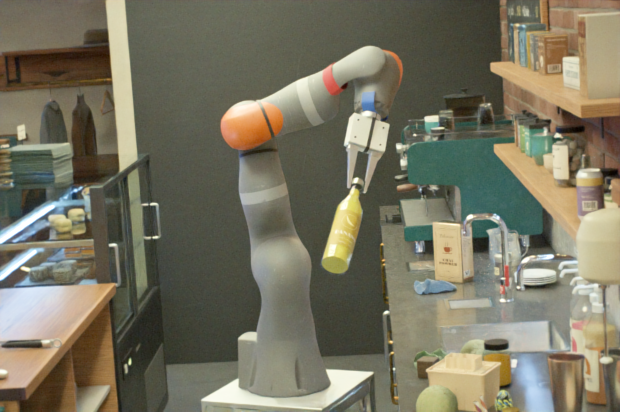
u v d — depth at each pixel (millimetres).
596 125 4494
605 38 3276
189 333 7654
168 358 7679
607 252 2972
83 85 9204
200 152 7499
